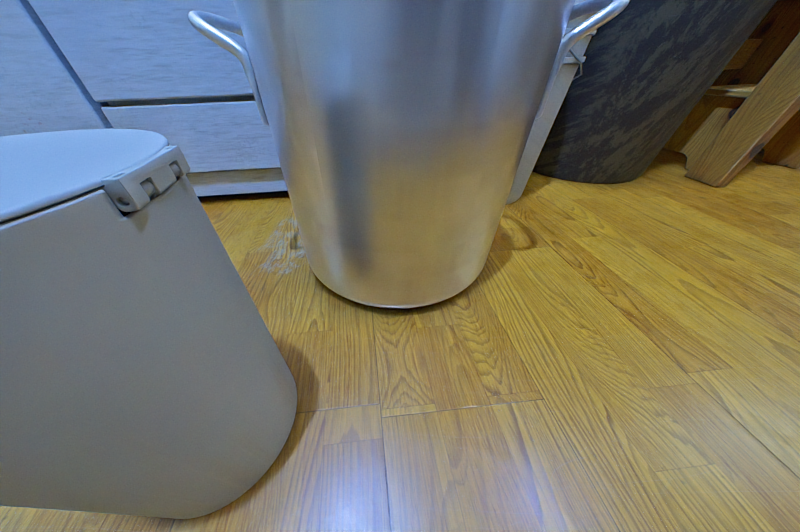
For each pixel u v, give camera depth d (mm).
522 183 630
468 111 206
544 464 240
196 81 518
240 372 173
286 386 256
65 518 220
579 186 735
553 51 222
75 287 85
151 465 138
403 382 304
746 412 269
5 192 79
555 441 254
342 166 240
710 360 315
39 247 75
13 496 107
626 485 227
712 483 226
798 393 282
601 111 637
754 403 276
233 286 169
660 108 601
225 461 184
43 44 463
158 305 111
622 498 220
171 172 114
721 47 526
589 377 303
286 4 177
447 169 235
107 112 541
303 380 309
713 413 269
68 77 497
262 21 197
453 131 213
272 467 244
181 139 588
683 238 519
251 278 459
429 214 264
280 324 377
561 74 466
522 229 563
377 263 311
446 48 175
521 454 246
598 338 344
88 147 121
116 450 119
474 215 287
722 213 593
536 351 331
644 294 403
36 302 78
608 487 226
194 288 129
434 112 201
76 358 91
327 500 224
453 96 195
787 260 457
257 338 197
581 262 469
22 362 81
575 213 612
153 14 451
